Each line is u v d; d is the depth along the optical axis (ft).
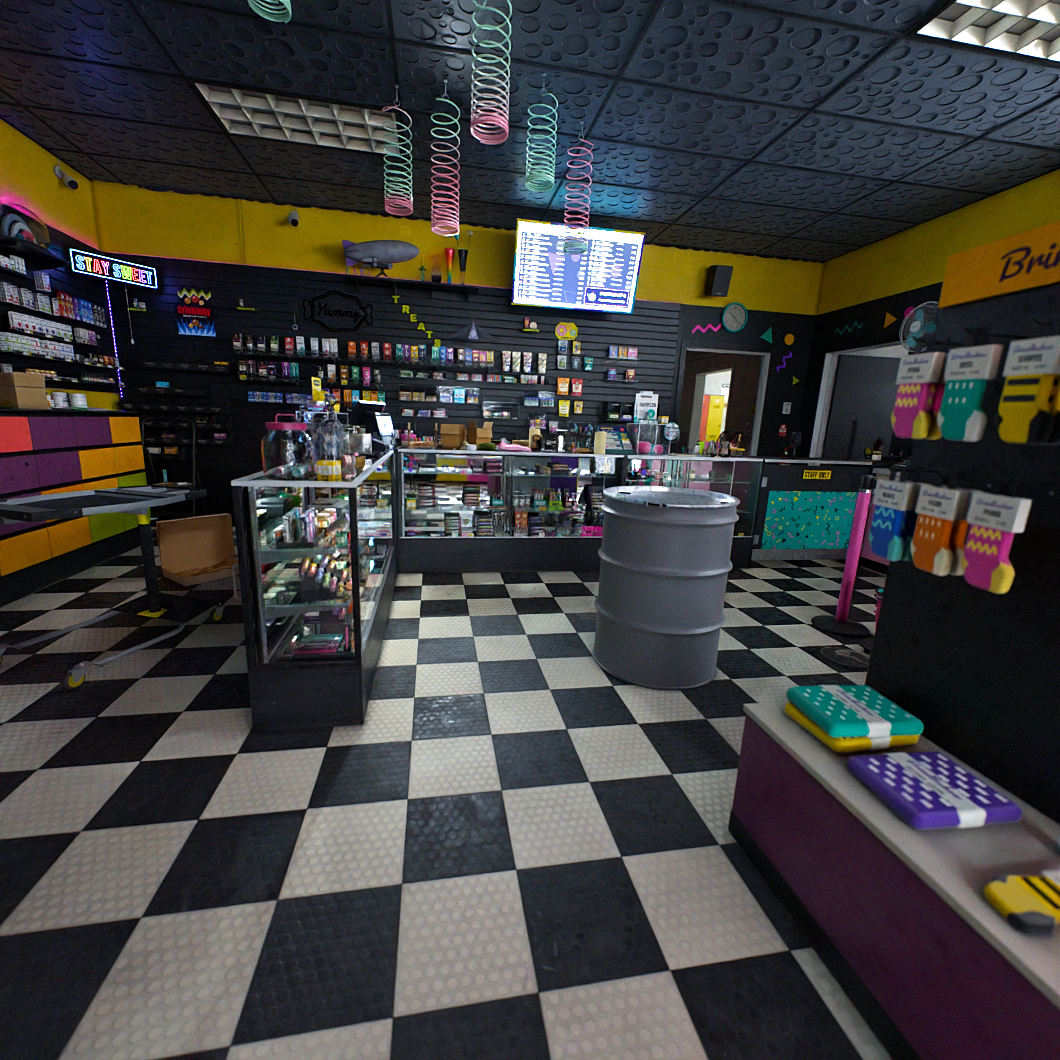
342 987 3.503
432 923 3.964
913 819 3.275
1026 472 3.570
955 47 8.217
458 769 5.700
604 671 8.085
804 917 3.982
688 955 3.804
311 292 15.906
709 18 7.818
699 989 3.579
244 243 15.363
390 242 15.399
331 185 14.053
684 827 5.008
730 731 6.622
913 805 3.328
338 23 8.228
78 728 6.172
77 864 4.362
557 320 17.405
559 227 15.325
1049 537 3.439
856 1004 3.501
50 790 5.177
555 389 17.913
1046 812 3.463
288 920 3.946
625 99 9.821
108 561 12.738
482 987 3.535
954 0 7.332
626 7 7.673
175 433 16.100
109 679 7.291
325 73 9.431
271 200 15.170
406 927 3.925
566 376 17.880
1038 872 3.017
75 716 6.405
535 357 17.548
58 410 10.883
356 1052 3.154
